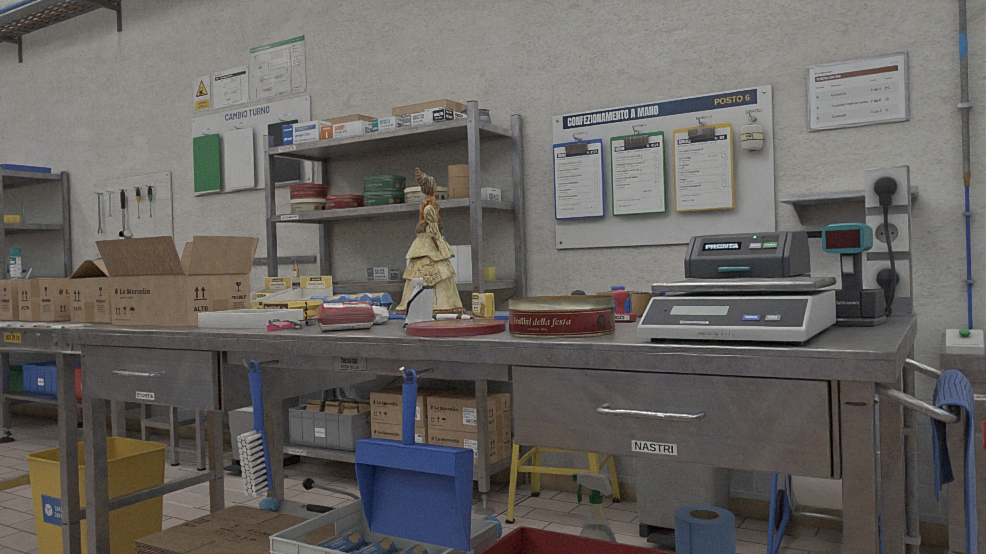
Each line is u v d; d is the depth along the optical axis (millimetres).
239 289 1985
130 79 4796
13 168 4935
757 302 1119
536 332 1272
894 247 1480
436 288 1873
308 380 1893
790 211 2764
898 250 1477
